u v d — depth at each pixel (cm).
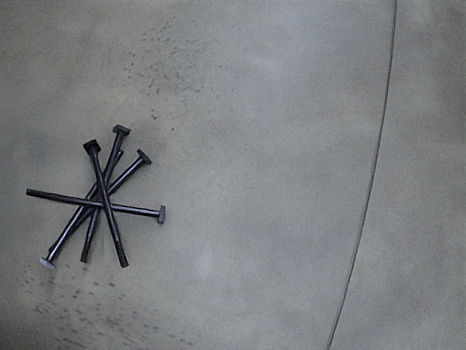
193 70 56.6
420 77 56.2
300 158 51.9
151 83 56.0
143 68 56.9
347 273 47.1
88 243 46.2
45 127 54.0
